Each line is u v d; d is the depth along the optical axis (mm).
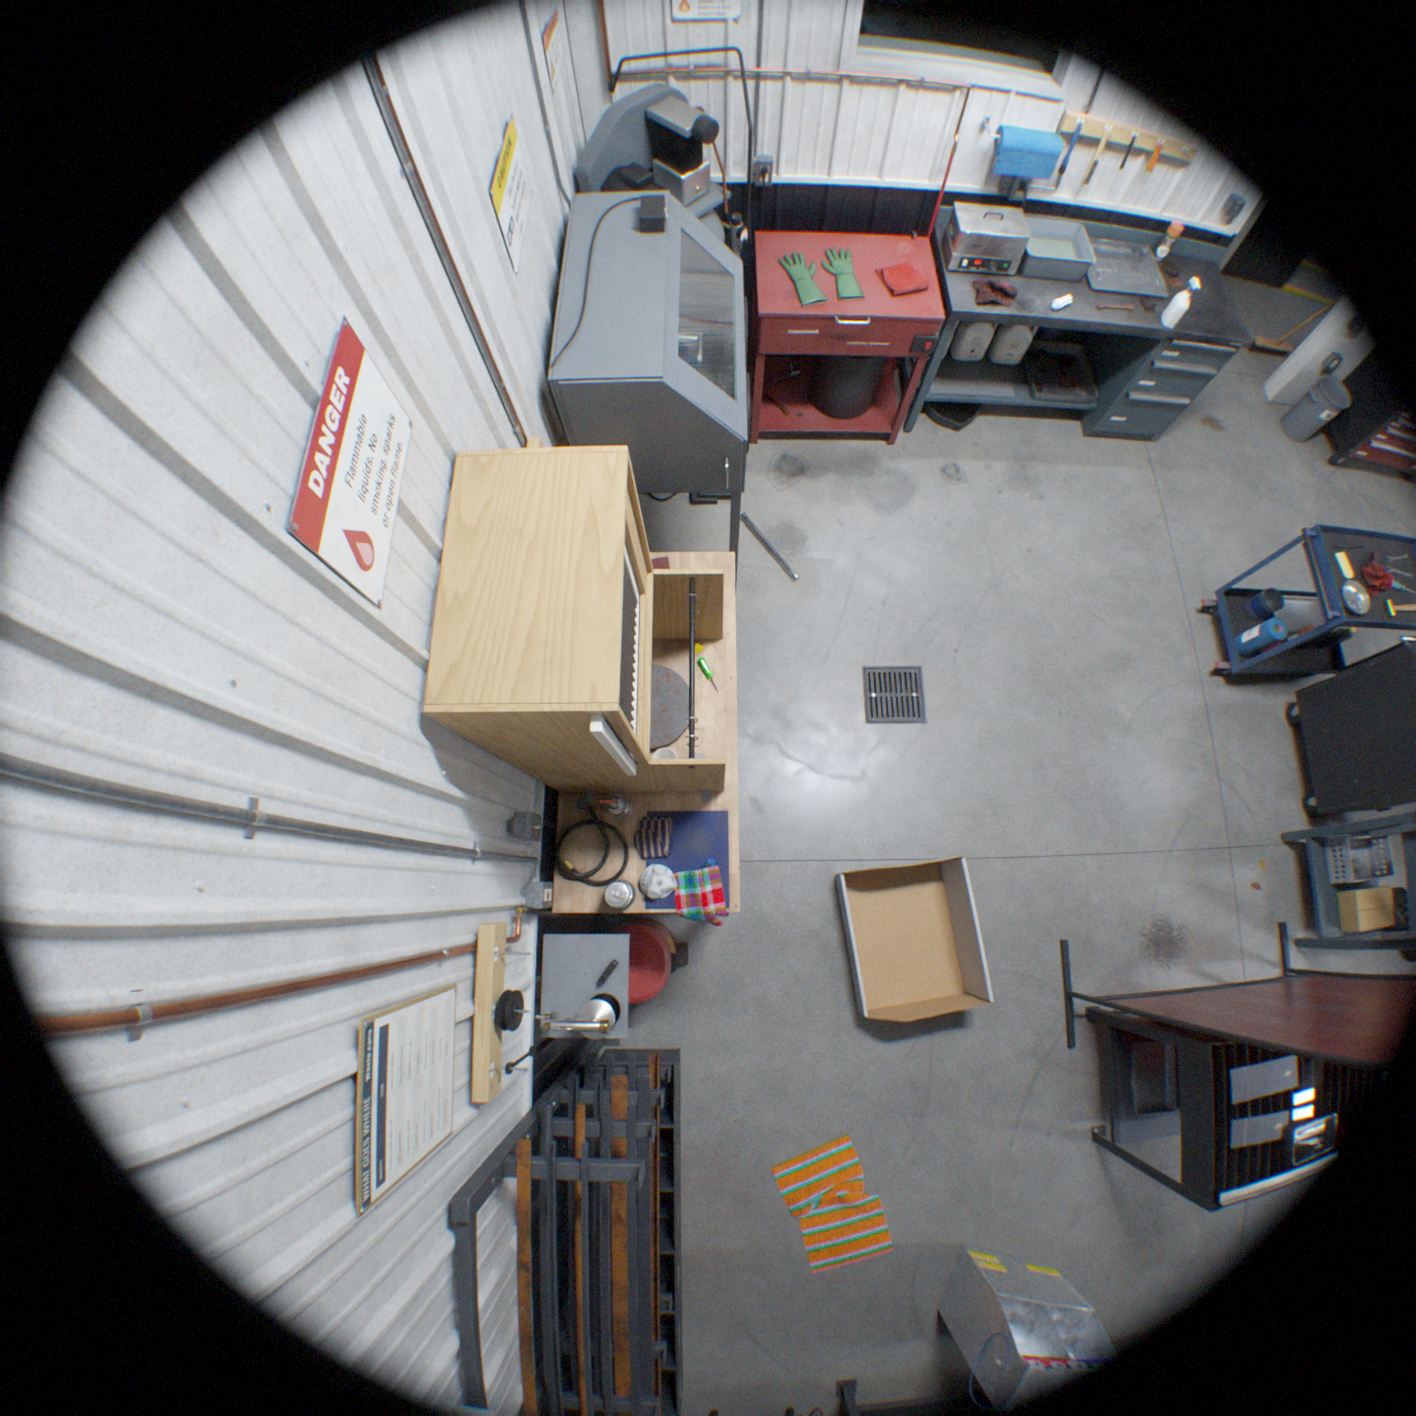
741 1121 2703
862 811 3044
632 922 2663
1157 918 2916
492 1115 1497
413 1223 1049
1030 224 2725
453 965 1320
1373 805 2618
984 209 2586
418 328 1140
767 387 3513
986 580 3349
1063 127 2276
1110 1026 2630
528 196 1703
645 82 2234
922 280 2674
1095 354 3384
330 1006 871
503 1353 1355
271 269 708
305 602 839
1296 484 3546
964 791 3069
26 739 433
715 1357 2438
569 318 1927
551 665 1181
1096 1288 2487
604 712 1170
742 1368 2424
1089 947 2886
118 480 523
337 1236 786
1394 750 2438
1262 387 3735
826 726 3147
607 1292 1525
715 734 2211
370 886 1002
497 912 1603
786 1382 2404
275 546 759
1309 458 3601
